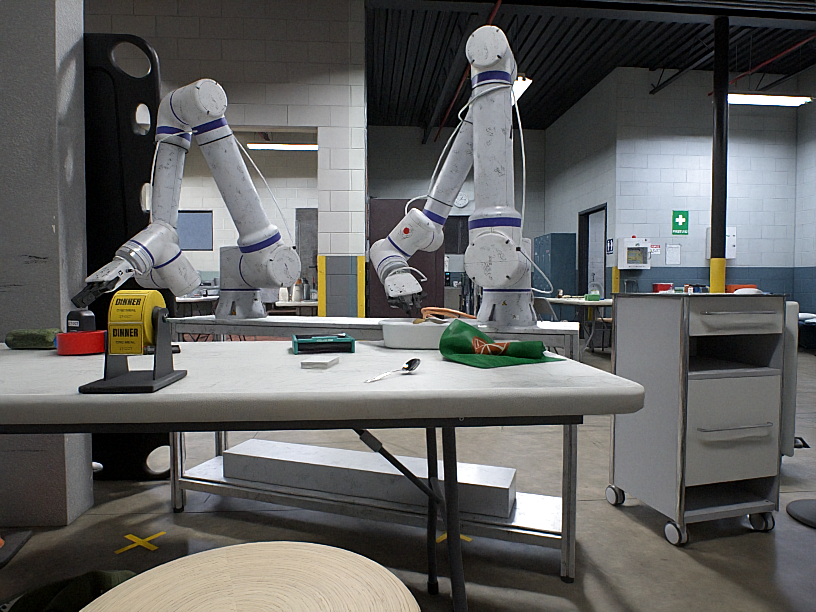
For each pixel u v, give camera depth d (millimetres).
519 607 1433
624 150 7475
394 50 7020
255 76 4879
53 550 1730
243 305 1992
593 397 805
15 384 831
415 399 784
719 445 1766
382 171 10249
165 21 4797
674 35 6472
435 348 1304
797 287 7678
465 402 790
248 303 2004
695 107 7529
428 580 1504
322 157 4955
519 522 1631
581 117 8684
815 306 7361
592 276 10652
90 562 1658
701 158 7566
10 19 1824
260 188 10087
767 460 1821
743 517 1984
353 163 4979
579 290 8824
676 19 5296
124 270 1464
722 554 1709
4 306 1862
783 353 1811
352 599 475
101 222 2165
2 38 1825
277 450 2035
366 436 1152
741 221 7651
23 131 1843
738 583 1539
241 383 848
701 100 7532
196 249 10121
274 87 4896
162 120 1719
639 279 7569
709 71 7523
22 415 743
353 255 5014
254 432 3169
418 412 787
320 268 4992
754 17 5231
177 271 1611
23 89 1837
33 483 1895
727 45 5244
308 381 867
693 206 7586
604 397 806
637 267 7368
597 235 10625
